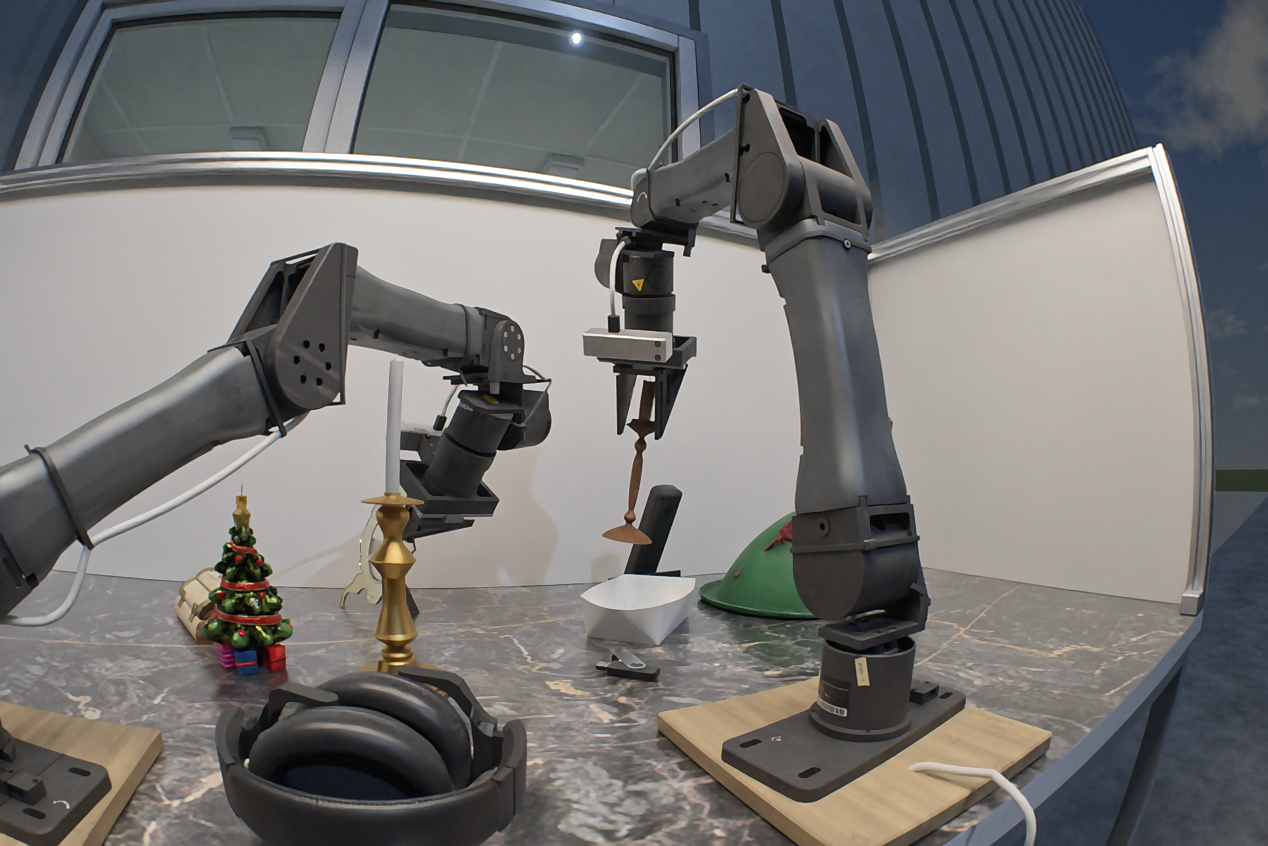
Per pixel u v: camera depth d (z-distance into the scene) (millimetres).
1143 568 565
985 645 505
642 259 599
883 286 1088
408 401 805
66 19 645
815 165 365
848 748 289
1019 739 274
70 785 152
